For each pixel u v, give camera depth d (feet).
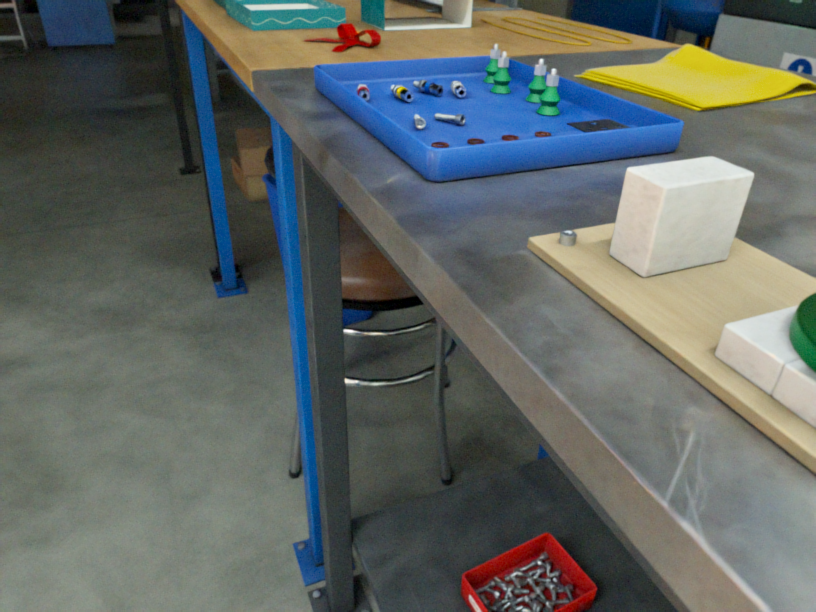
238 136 8.748
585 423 0.672
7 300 6.392
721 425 0.669
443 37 2.894
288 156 2.496
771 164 1.426
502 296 0.890
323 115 1.689
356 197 1.289
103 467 4.497
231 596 3.668
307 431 3.252
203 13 3.401
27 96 13.449
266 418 4.980
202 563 3.850
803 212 1.186
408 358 5.712
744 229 1.111
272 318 6.227
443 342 3.919
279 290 6.699
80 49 18.223
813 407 0.635
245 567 3.834
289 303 2.920
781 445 0.640
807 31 6.915
